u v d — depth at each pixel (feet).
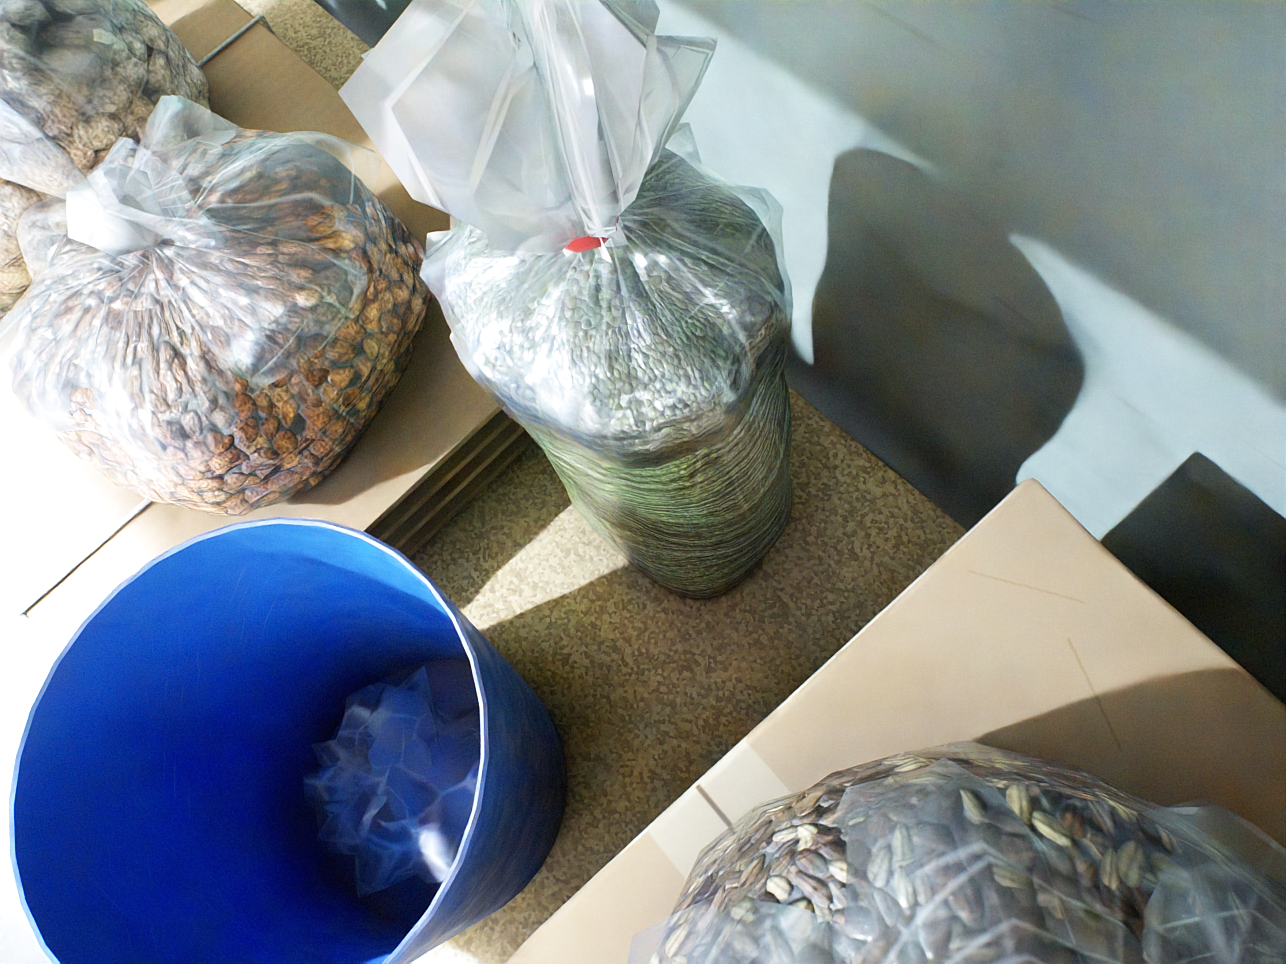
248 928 1.554
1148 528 1.704
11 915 2.589
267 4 2.868
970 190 1.393
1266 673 1.764
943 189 1.439
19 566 1.977
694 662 2.009
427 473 1.939
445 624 1.760
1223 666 1.144
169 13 2.503
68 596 1.938
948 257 1.558
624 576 2.095
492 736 1.253
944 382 1.879
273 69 2.385
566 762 1.970
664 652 2.025
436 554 2.170
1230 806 1.093
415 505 1.990
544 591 2.107
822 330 2.129
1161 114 1.053
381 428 1.984
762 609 2.031
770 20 1.455
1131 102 1.072
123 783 1.473
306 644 1.781
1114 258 1.272
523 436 2.172
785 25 1.437
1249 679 1.136
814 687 1.196
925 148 1.400
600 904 1.139
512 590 2.117
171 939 1.390
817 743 1.173
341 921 1.772
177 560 1.394
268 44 2.418
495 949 1.861
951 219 1.478
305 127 2.303
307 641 1.776
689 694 1.987
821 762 1.165
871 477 2.103
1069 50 1.083
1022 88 1.177
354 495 1.937
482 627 2.096
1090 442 1.642
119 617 1.396
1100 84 1.085
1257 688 1.131
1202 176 1.072
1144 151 1.107
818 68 1.453
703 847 1.148
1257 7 0.890
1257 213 1.053
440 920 1.232
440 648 1.987
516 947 1.857
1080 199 1.240
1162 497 1.599
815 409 2.178
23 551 1.988
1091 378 1.505
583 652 2.047
